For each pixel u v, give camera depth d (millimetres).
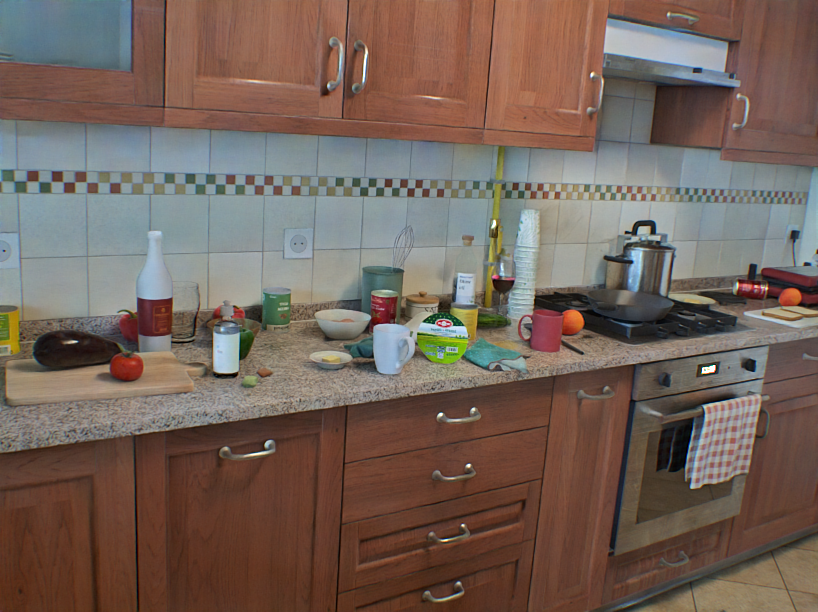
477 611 2102
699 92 2680
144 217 1979
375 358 1838
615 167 2807
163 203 1996
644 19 2291
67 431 1397
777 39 2635
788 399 2700
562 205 2712
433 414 1871
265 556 1712
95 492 1480
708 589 2696
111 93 1574
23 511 1416
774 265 3454
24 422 1408
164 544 1577
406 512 1894
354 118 1871
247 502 1659
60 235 1883
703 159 3049
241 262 2142
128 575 1550
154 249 1814
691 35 2467
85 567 1506
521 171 2585
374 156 2286
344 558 1825
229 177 2073
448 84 1990
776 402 2668
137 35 1575
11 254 1825
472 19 1984
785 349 2612
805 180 3442
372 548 1864
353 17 1812
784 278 3052
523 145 2157
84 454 1453
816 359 2661
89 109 1559
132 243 1977
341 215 2272
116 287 1980
